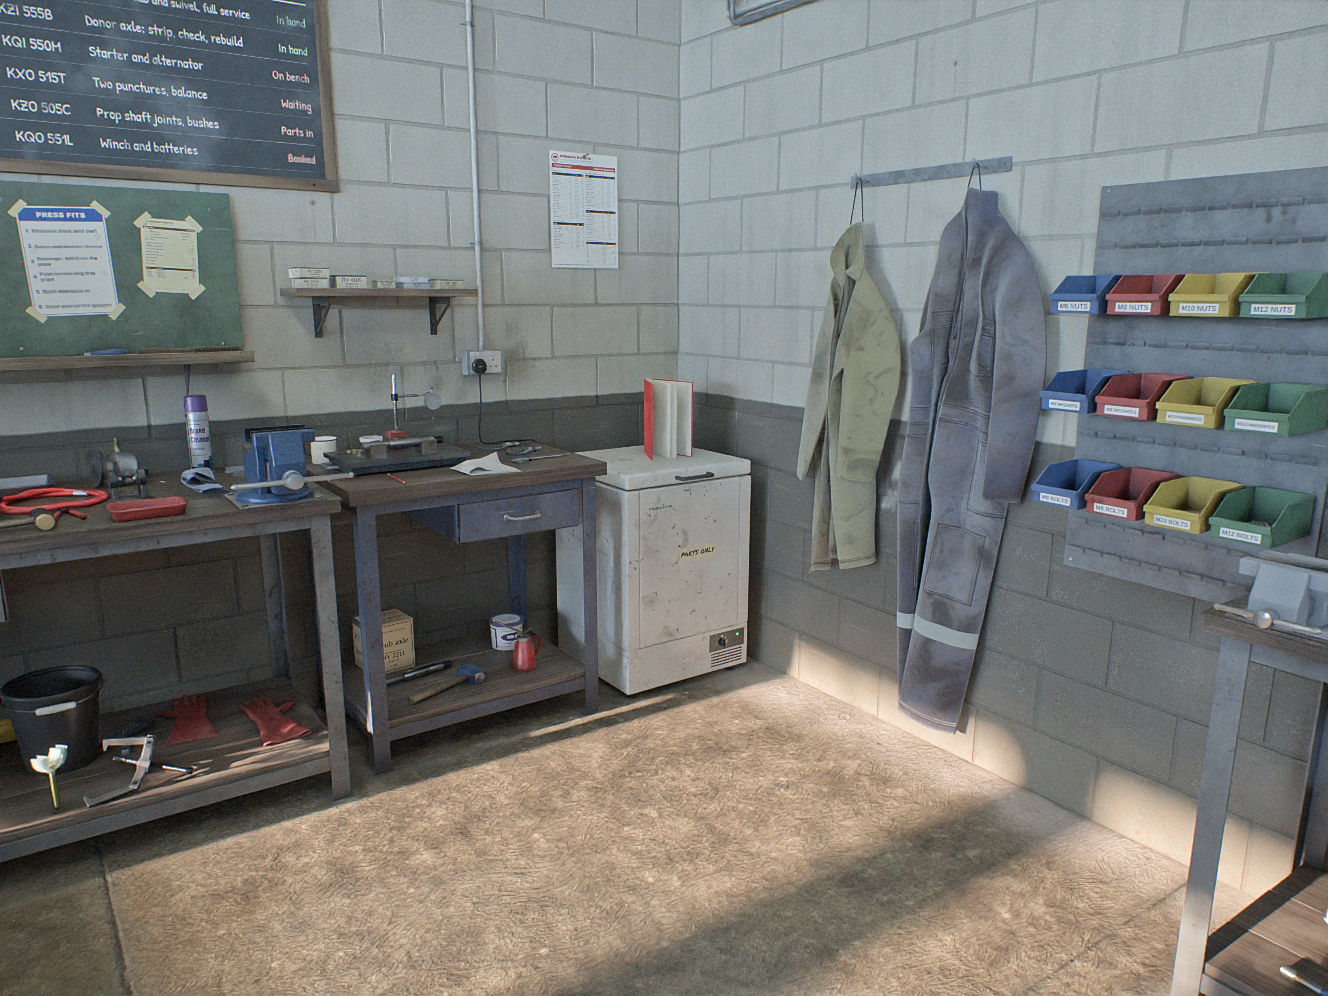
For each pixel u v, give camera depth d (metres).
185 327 2.871
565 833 2.598
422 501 2.833
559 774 2.915
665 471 3.326
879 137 2.981
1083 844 2.557
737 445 3.754
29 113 2.577
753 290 3.557
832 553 3.220
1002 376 2.626
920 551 2.979
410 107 3.173
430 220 3.283
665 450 3.566
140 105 2.721
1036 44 2.516
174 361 2.748
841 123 3.105
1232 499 2.130
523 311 3.549
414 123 3.193
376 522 3.370
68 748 2.575
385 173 3.166
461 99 3.267
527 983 2.035
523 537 3.664
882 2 2.906
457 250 3.360
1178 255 2.272
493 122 3.347
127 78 2.691
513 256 3.485
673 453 3.547
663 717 3.308
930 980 2.049
